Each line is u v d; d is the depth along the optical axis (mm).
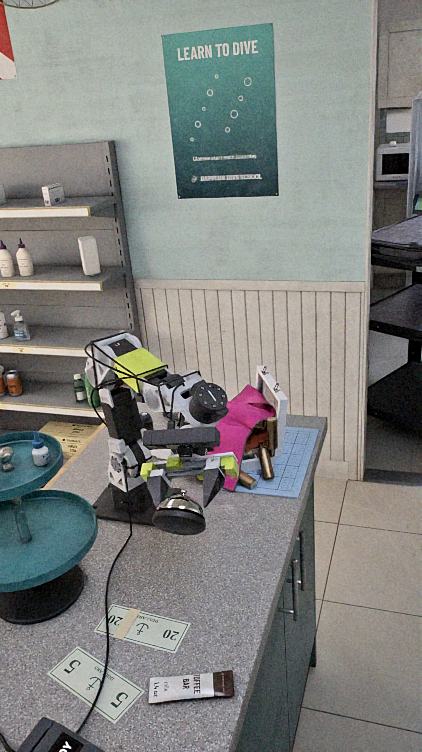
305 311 2744
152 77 2512
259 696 1254
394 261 2860
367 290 2619
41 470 1066
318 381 2869
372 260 3003
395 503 2856
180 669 1007
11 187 2850
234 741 909
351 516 2798
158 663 1021
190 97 2499
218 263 2767
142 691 975
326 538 2679
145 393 1136
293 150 2472
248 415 1465
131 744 899
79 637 1082
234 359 2949
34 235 2922
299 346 2823
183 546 1274
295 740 1879
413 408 3231
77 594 1165
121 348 1220
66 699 974
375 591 2387
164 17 2404
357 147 2398
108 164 2656
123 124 2628
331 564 2536
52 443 1136
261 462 1450
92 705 955
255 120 2464
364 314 2667
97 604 1149
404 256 2796
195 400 1057
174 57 2453
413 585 2399
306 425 1672
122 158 2692
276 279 2720
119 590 1176
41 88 2667
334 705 1973
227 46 2380
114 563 1239
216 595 1146
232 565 1213
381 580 2435
